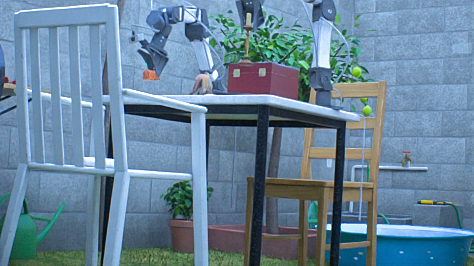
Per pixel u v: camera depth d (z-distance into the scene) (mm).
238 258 3905
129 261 3581
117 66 2195
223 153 4817
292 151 5446
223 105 2629
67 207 3782
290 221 5393
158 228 4310
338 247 2961
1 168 3475
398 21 6009
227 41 4548
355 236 3685
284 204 5340
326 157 3614
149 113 3061
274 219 4546
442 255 3623
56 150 2326
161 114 3125
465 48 5632
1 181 3466
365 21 6189
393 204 5786
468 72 5588
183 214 4238
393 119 5904
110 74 2205
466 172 5473
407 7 5979
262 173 2502
